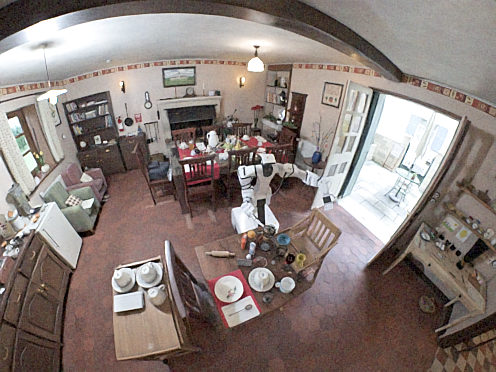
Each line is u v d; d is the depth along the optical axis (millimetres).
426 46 552
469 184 915
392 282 1638
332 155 2233
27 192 1151
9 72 502
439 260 1077
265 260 1252
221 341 1221
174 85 3309
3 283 420
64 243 1407
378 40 835
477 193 882
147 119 3470
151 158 3900
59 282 1107
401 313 1262
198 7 561
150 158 3786
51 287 958
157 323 736
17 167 1007
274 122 4377
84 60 1365
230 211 2757
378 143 4855
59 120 2046
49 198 1458
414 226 1722
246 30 1297
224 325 834
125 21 740
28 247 821
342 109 1845
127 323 688
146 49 1741
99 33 783
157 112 3466
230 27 1215
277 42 1666
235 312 902
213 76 3591
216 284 1045
